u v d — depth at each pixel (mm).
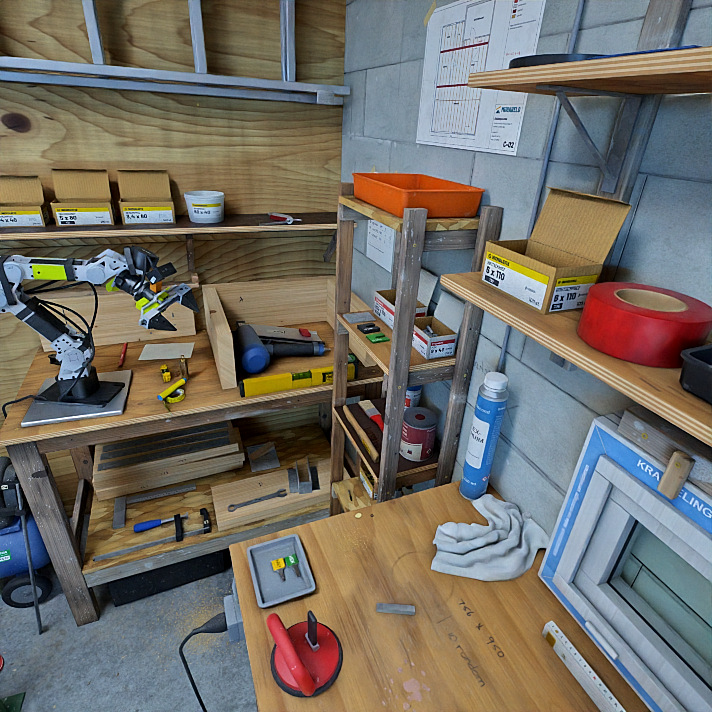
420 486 1514
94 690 1429
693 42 589
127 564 1561
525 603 851
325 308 1966
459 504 1066
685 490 603
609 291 578
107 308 1631
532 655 767
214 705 1410
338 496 1609
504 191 952
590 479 749
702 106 589
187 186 1602
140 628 1607
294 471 1908
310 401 1550
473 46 978
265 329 1767
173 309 1723
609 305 532
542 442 948
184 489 1845
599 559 757
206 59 1459
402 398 1087
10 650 1521
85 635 1576
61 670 1475
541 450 954
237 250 1769
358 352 1680
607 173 682
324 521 1000
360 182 1104
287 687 699
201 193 1594
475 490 1062
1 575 1592
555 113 785
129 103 1433
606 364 524
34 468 1280
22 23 1261
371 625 799
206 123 1538
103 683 1448
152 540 1622
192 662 1517
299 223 1613
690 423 437
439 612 827
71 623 1610
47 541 1401
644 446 649
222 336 1375
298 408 2228
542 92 689
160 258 1674
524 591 873
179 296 1317
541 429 945
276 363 1629
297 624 780
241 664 1519
